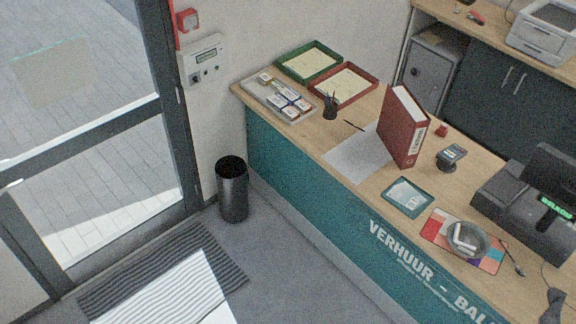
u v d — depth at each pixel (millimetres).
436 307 2246
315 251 2959
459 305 2085
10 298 2417
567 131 2964
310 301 2730
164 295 2727
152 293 2733
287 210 3042
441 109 3761
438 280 2114
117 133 2246
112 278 2787
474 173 2180
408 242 2157
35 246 2320
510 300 1751
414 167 2196
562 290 1784
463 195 2089
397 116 2092
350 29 3074
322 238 2843
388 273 2440
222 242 2988
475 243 1898
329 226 2696
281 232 3050
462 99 3477
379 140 2311
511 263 1859
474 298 1983
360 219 2380
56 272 2538
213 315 2658
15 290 2408
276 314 2671
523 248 1908
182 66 2206
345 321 2653
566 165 1652
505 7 3307
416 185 2105
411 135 2003
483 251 1833
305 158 2517
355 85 2594
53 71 1850
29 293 2492
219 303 2702
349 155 2237
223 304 2704
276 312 2679
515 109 3174
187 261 2882
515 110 3178
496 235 1948
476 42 3151
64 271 2580
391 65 3791
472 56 3229
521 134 3235
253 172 3168
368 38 3297
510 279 1811
